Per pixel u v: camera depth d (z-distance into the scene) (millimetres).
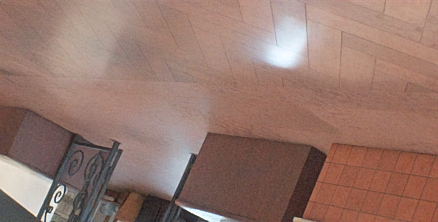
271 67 3416
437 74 2722
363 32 2655
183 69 4035
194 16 3211
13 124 7886
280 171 4510
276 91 3720
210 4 3008
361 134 3801
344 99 3410
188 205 5006
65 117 7270
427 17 2348
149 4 3301
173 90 4547
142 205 10678
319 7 2614
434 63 2645
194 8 3122
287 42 3048
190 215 9762
